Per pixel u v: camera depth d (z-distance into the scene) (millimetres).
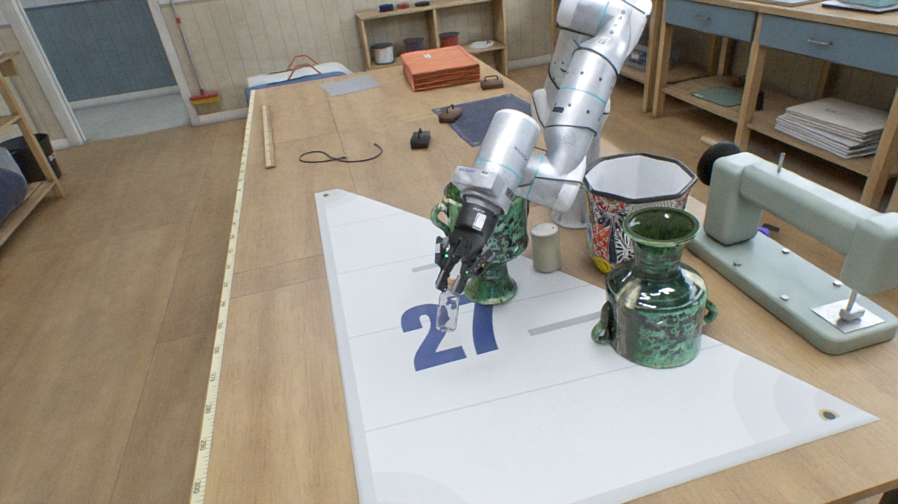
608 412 1085
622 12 1128
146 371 2269
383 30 5174
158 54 6071
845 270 1112
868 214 1087
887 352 1146
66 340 2508
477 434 1073
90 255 3180
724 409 1064
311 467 1049
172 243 3201
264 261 1718
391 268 1607
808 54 2731
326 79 3621
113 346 2434
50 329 2595
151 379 2224
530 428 1072
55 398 2190
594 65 1111
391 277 1567
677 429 1036
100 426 2036
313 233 1840
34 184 3862
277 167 2381
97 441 1976
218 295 2690
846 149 2739
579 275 1482
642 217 1149
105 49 5922
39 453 1959
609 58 1112
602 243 1421
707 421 1044
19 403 2188
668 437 1023
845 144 2731
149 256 3097
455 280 1017
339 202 2019
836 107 2971
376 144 2472
